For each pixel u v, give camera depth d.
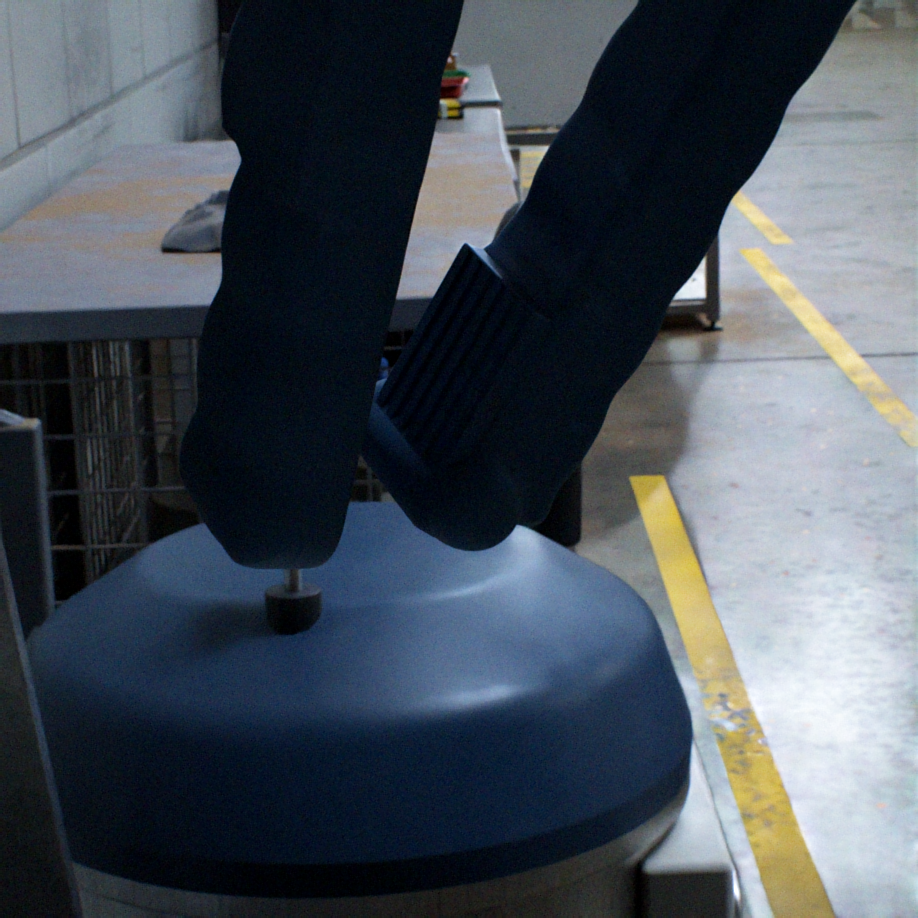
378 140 0.370
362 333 0.387
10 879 0.765
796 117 14.454
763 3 0.390
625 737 1.337
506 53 7.459
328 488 0.400
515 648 1.319
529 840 1.282
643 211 0.400
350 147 0.369
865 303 7.833
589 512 5.280
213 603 1.338
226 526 0.402
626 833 1.334
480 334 0.414
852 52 20.202
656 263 0.406
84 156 3.346
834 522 5.119
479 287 0.417
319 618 1.313
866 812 3.498
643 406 6.366
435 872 1.265
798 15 0.393
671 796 1.379
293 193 0.371
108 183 2.973
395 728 1.265
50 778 0.763
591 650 1.344
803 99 15.739
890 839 3.395
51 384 2.784
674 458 5.760
